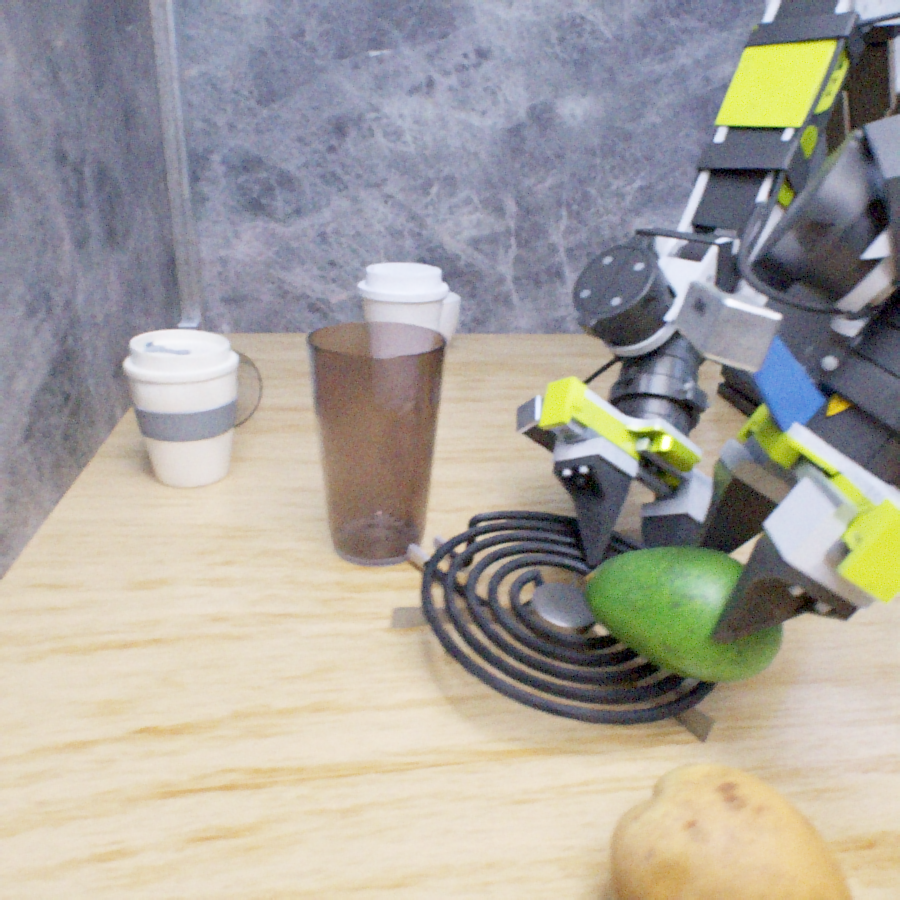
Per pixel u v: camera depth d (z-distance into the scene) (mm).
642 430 512
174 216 1049
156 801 358
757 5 1069
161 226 998
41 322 598
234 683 435
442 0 1016
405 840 343
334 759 385
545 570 559
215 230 1091
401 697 429
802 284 349
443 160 1095
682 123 1118
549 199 1136
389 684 439
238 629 481
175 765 378
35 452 582
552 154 1111
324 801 361
